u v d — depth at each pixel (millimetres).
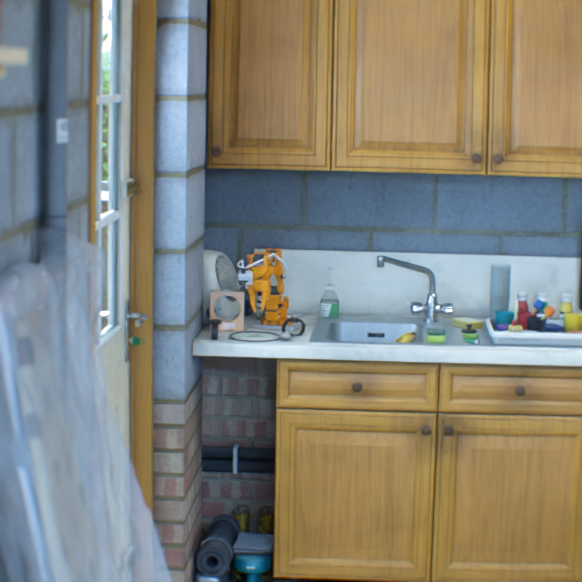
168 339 4373
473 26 4639
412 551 4611
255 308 4622
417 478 4574
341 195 5062
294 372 4556
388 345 4549
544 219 5031
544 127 4673
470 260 5055
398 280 5079
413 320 5007
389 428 4556
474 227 5050
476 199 5036
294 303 5113
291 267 5095
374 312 5100
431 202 5046
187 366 4443
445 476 4565
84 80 3315
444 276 5068
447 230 5057
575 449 4535
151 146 4258
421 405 4538
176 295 4351
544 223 5033
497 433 4540
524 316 4761
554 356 4471
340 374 4548
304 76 4701
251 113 4724
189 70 4295
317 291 5102
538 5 4618
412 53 4665
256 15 4678
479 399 4533
